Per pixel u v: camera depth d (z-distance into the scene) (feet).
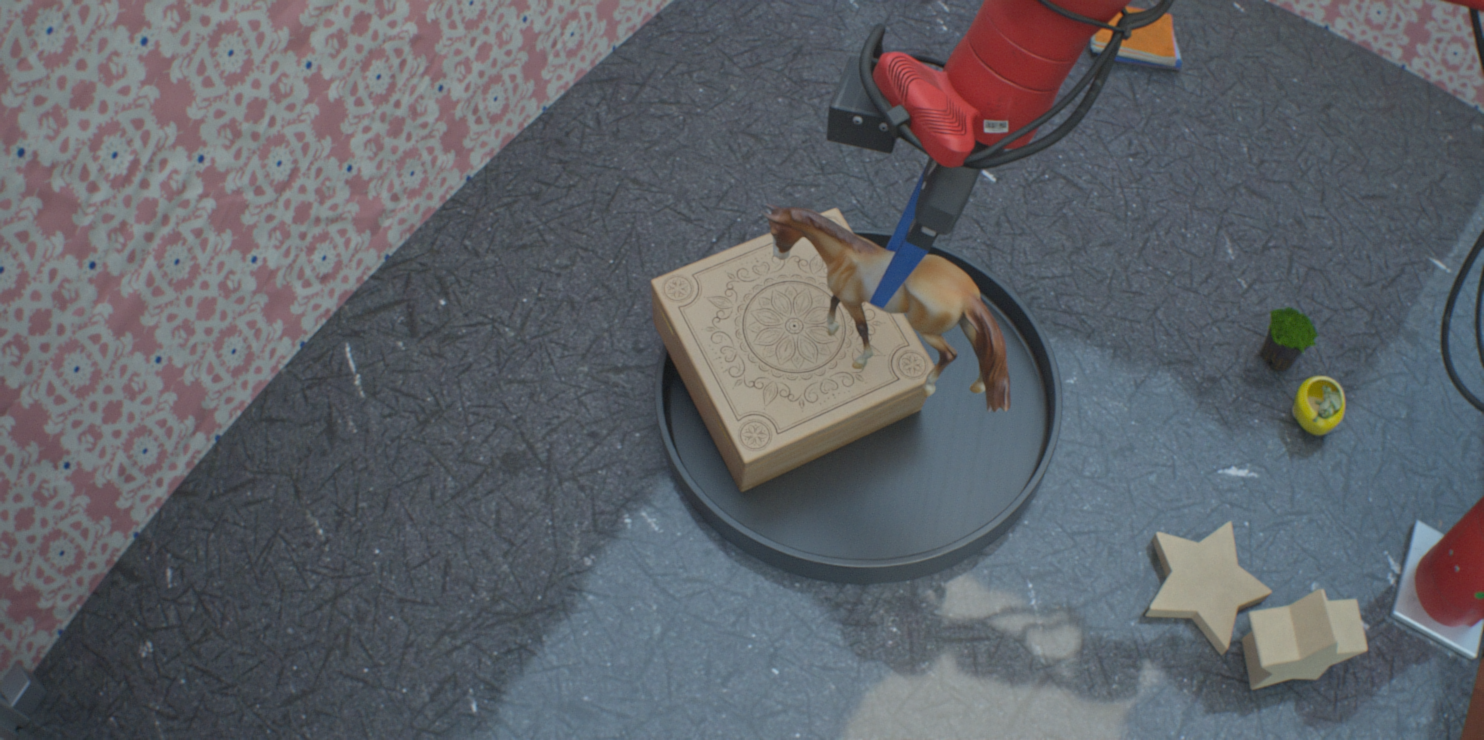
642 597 3.043
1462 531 2.637
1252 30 4.617
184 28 2.502
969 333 2.714
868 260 2.677
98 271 2.604
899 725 2.801
